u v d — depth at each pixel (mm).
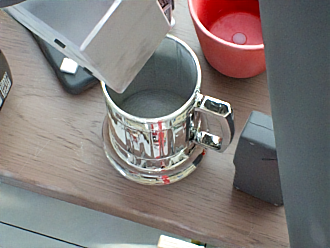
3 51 825
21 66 819
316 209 139
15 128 795
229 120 669
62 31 357
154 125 654
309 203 141
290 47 149
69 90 795
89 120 797
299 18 146
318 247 138
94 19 356
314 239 139
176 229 768
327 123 137
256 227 756
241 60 747
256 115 651
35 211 1793
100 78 421
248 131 646
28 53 824
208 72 815
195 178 774
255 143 643
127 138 697
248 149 661
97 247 1762
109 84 417
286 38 151
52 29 358
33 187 786
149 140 685
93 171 778
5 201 1802
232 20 827
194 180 773
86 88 800
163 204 765
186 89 753
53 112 800
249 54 729
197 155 771
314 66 141
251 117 651
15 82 813
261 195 752
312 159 140
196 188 770
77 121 797
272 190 726
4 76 774
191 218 760
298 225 146
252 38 819
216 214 761
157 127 659
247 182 737
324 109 138
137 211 763
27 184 781
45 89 810
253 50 719
